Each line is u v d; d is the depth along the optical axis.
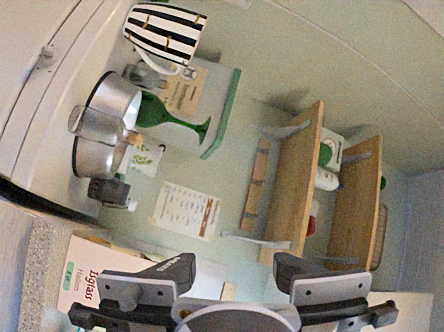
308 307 0.118
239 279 0.898
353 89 0.822
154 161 0.725
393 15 0.480
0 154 0.230
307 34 0.670
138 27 0.368
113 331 0.121
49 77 0.265
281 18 0.644
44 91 0.261
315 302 0.120
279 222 0.868
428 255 0.997
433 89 0.637
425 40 0.497
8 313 0.202
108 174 0.418
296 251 0.718
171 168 0.909
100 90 0.368
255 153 1.010
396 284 1.108
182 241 0.871
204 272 0.861
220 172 0.956
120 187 0.568
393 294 0.667
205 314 0.094
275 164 1.026
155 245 0.835
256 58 0.834
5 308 0.202
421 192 1.181
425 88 0.653
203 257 0.880
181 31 0.370
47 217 0.290
